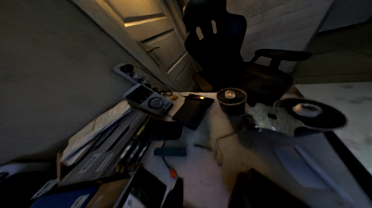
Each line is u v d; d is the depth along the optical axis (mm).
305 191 147
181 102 451
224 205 166
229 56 788
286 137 205
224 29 636
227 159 215
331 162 159
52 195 166
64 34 271
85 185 216
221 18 588
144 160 292
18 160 207
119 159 236
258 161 193
